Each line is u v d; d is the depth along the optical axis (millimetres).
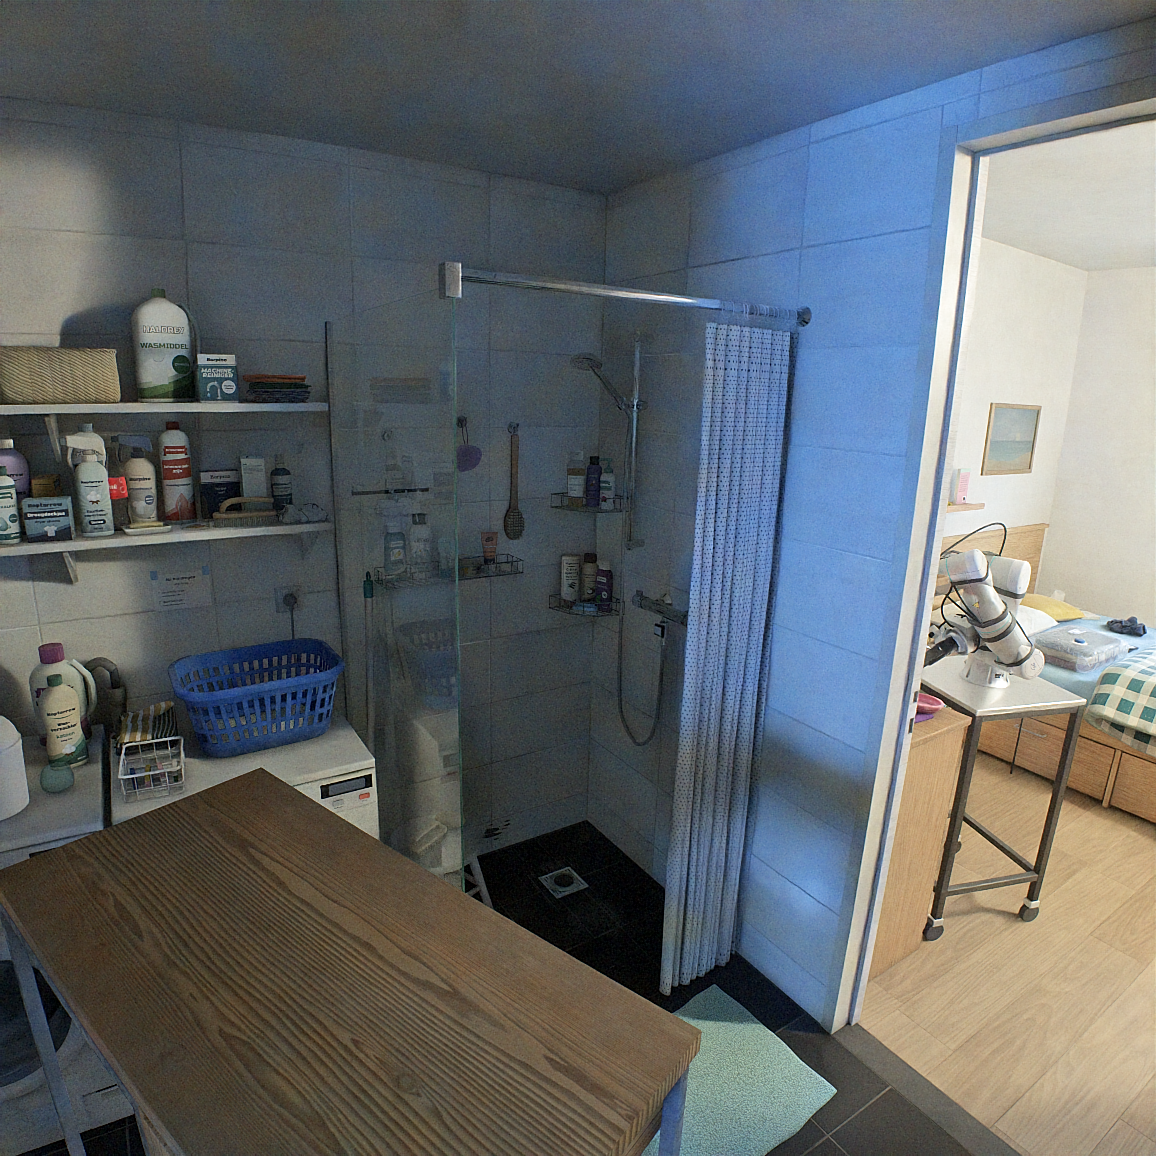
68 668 1781
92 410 1622
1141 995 2124
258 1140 728
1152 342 4105
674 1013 2078
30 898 1069
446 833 2449
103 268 1760
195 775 1710
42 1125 1565
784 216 1846
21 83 1500
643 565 2538
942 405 1608
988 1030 2019
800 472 1907
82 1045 1541
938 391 1588
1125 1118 1723
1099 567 4513
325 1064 826
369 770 1822
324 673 1845
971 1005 2112
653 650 2548
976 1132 1710
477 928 1063
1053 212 3103
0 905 1107
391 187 2090
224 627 2121
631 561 2596
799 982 2107
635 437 2397
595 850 2872
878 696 1775
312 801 1381
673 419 2315
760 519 1894
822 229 1754
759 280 1945
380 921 1069
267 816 1325
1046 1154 1643
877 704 1780
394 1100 785
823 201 1740
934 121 1476
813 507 1884
